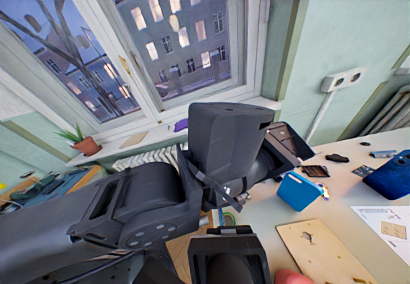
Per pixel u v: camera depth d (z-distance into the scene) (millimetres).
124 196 80
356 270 223
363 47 434
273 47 516
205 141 63
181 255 840
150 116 819
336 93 557
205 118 59
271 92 613
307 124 682
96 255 78
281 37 458
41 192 692
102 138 949
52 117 804
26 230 68
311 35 409
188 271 758
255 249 114
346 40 420
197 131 76
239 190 115
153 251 262
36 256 60
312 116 645
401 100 643
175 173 111
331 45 429
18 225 72
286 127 181
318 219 302
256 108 76
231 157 71
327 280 225
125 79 652
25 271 64
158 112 811
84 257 74
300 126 691
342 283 217
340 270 229
